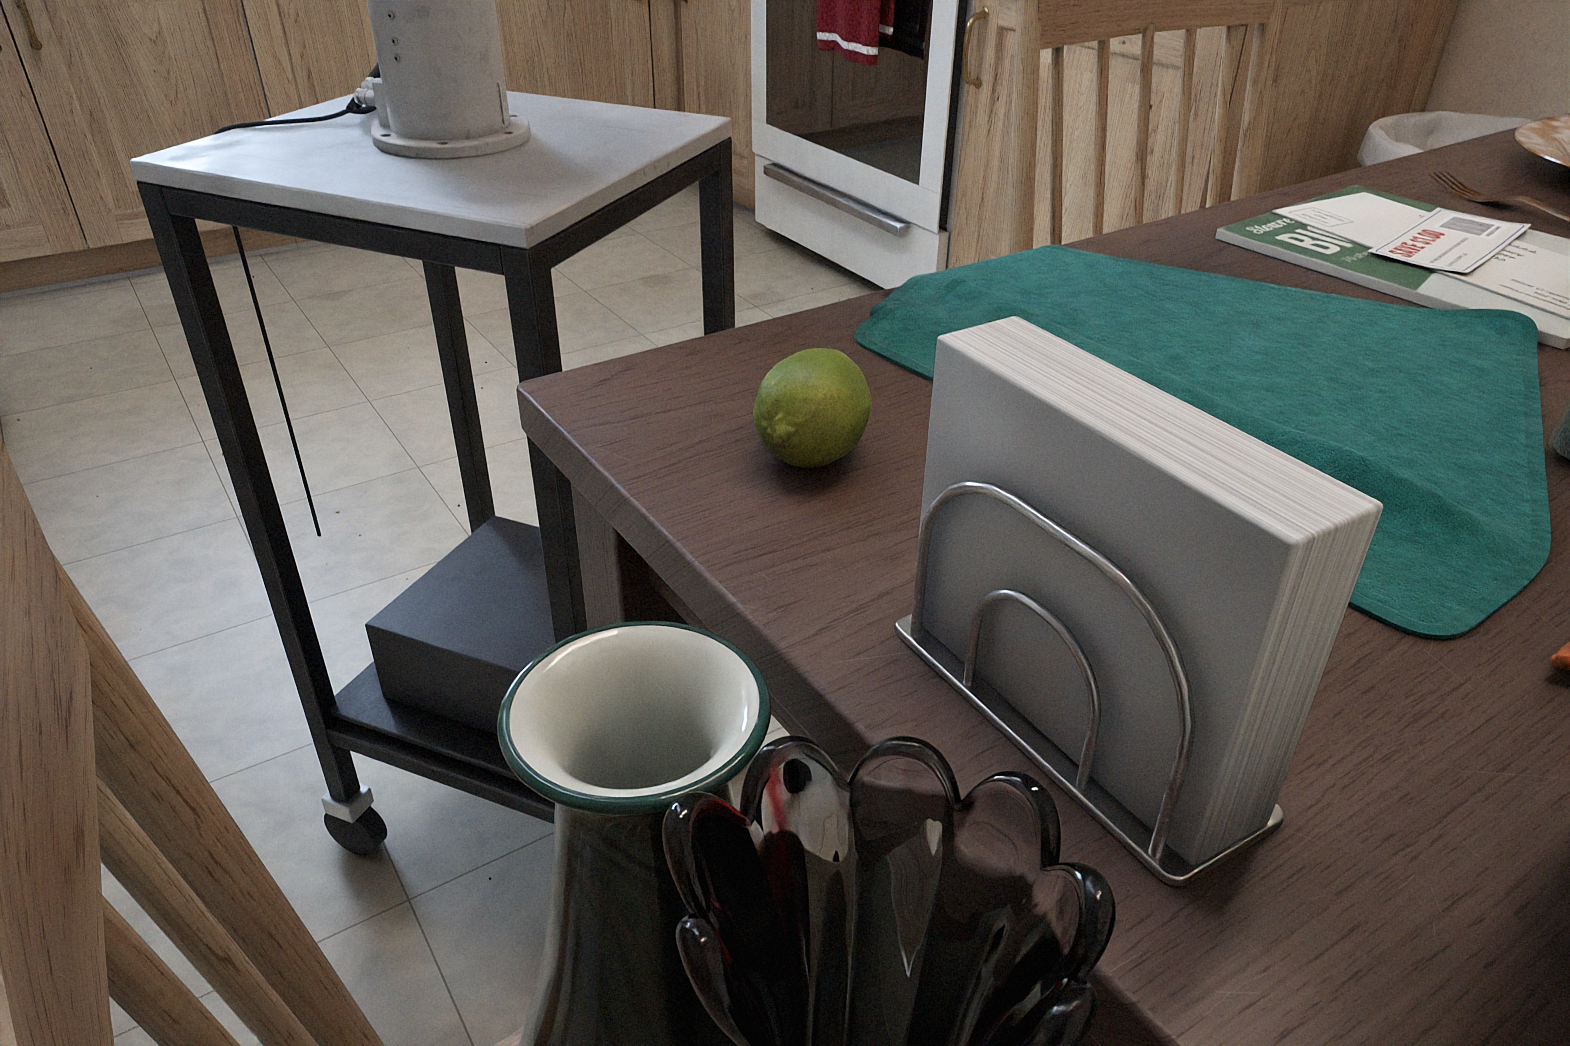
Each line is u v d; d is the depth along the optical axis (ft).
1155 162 6.299
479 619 3.722
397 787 4.485
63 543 5.894
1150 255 2.676
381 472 6.529
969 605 1.350
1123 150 6.452
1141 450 1.041
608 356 7.888
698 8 9.897
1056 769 1.251
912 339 2.214
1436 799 1.239
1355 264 2.559
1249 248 2.710
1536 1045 1.000
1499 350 2.216
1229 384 2.077
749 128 9.735
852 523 1.690
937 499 1.303
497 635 3.653
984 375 1.200
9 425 6.953
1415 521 1.658
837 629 1.476
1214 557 0.993
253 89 8.723
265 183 2.652
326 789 4.474
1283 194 3.084
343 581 5.636
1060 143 4.121
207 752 4.640
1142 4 4.088
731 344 2.229
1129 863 1.160
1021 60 3.884
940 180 7.664
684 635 1.442
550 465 2.754
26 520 1.056
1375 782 1.259
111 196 8.556
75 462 6.588
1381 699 1.374
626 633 1.446
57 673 0.991
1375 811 1.223
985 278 2.518
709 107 10.206
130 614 5.400
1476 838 1.194
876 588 1.553
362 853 4.176
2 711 0.786
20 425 6.955
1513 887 1.142
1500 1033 1.008
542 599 3.816
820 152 8.747
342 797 4.019
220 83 8.605
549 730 1.344
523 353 2.602
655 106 10.651
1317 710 1.356
